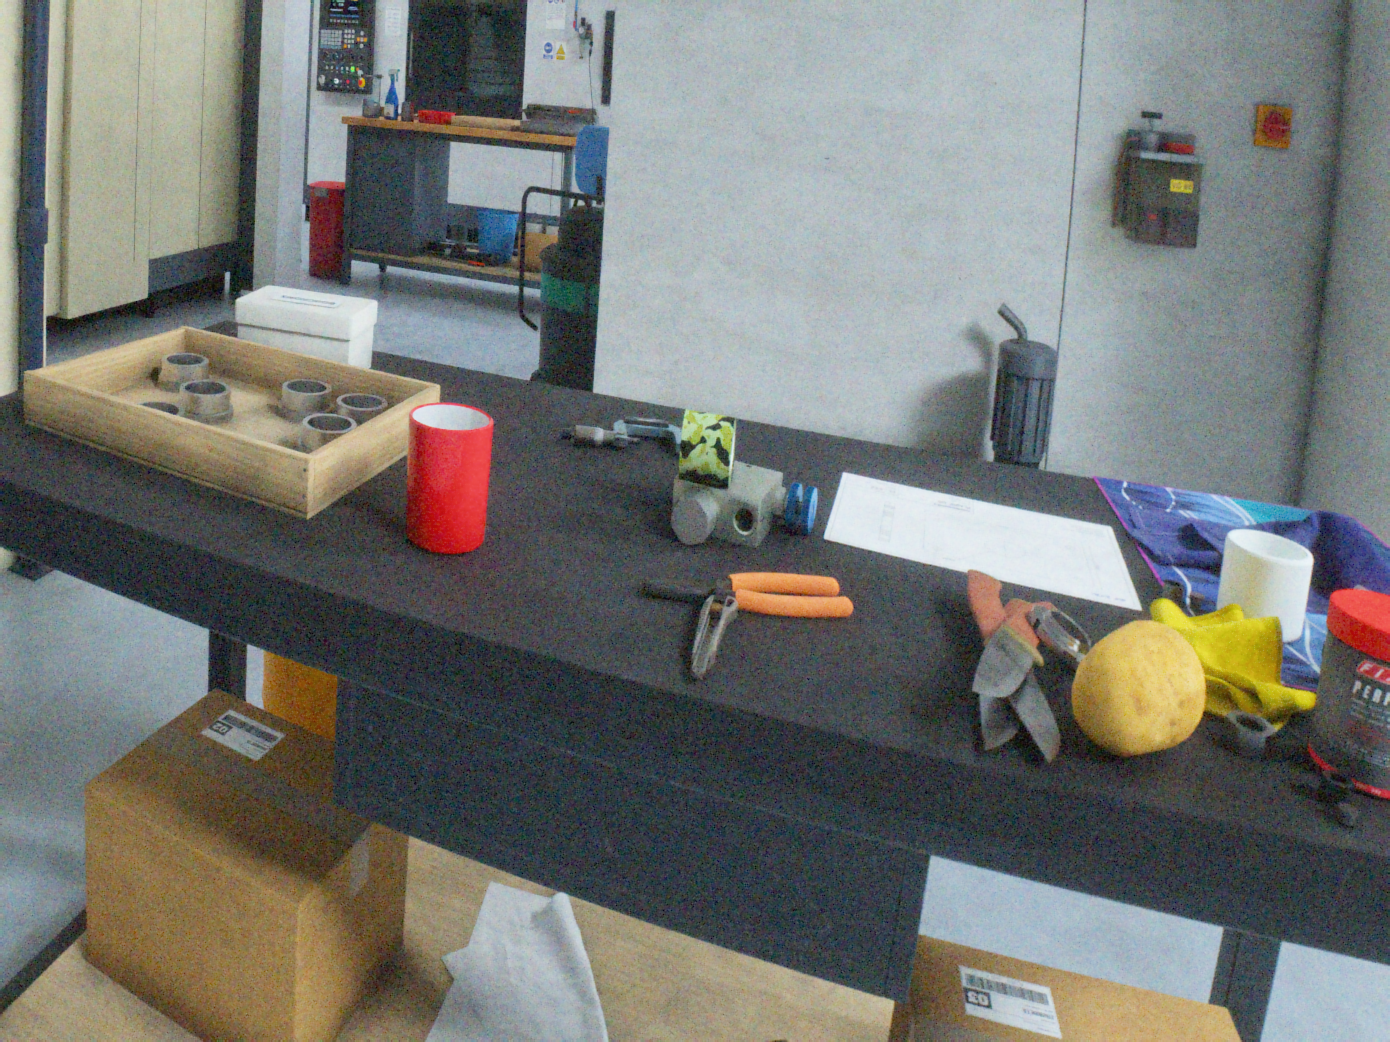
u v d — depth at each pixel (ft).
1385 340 6.078
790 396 8.960
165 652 8.064
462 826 3.064
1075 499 3.608
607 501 3.504
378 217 22.167
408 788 3.141
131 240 17.801
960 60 8.225
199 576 2.970
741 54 9.033
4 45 8.712
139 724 7.114
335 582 2.835
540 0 27.776
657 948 4.457
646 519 3.367
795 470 3.860
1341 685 1.960
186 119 19.050
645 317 9.515
